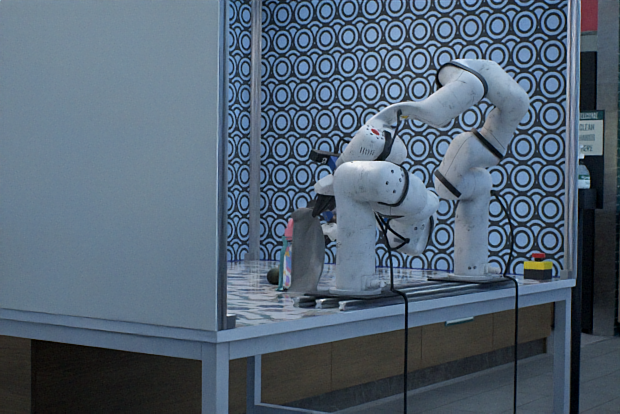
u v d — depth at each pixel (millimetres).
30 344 3916
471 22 3982
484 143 3249
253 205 4495
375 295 2846
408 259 4139
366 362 5662
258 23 4478
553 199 3821
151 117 2436
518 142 3889
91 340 2571
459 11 4007
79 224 2564
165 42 2411
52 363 3993
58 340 2632
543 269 3692
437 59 4060
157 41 2424
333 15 4305
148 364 4390
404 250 3110
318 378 5326
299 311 2723
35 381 3934
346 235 2864
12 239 2691
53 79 2604
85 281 2556
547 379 6494
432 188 4079
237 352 2420
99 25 2519
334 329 2702
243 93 4463
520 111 3197
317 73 4351
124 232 2486
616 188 8326
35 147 2641
